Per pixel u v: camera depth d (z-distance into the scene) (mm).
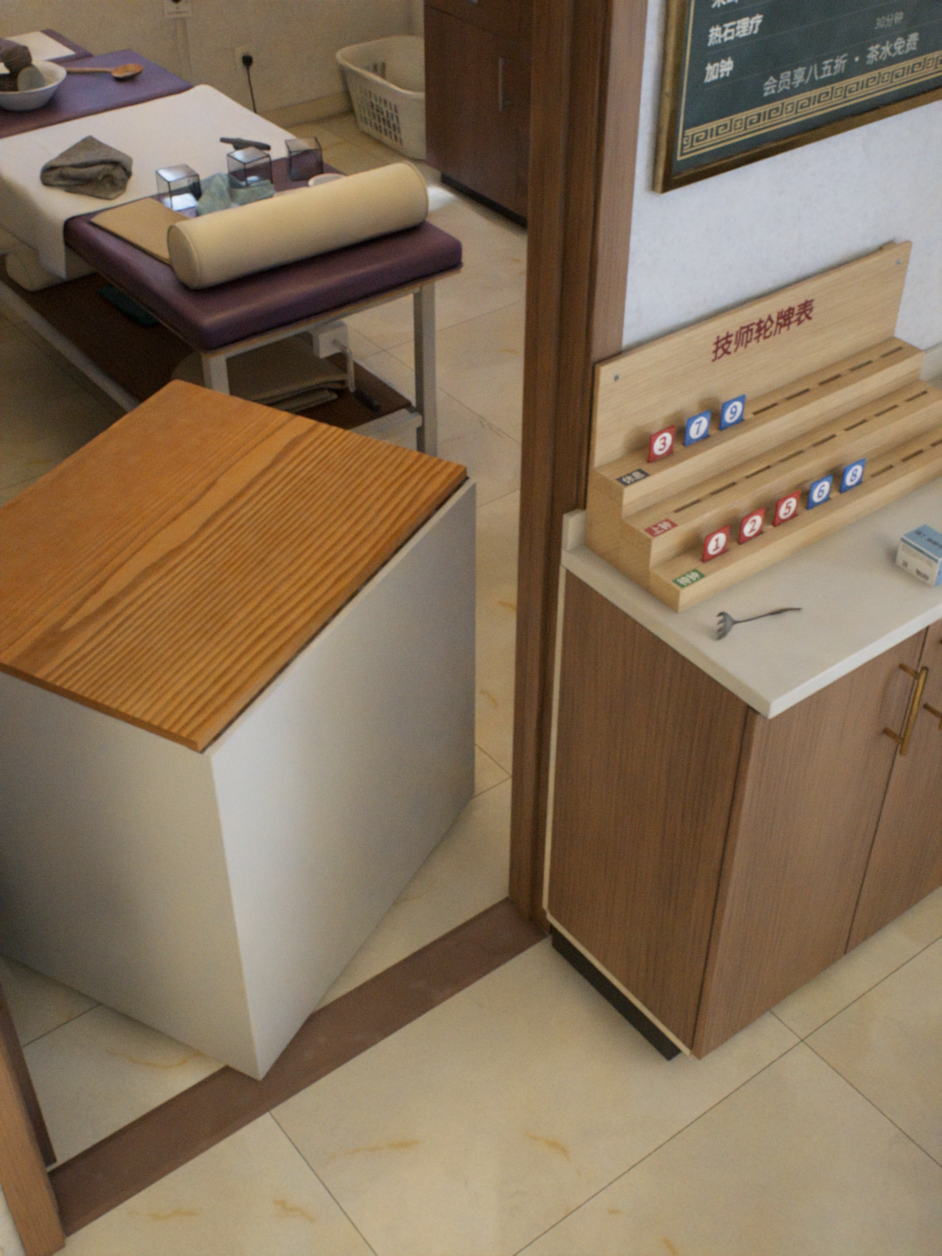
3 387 4256
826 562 2157
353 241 3399
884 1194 2371
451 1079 2527
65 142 3885
